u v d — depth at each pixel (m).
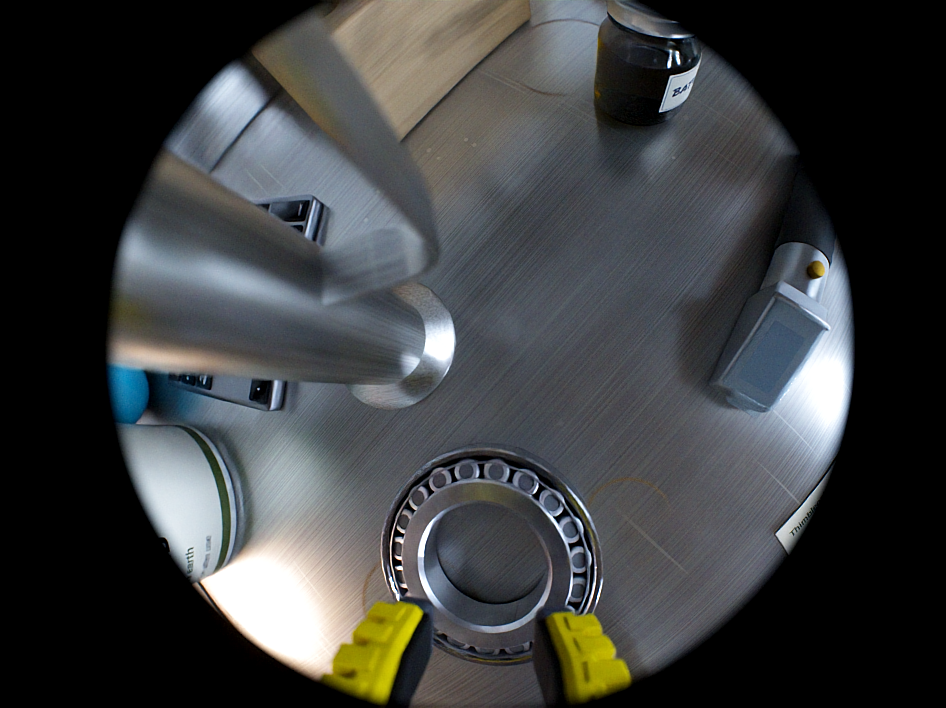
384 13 0.144
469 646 0.143
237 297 0.069
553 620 0.095
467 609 0.151
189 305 0.060
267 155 0.248
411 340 0.161
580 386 0.169
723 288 0.160
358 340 0.119
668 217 0.171
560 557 0.137
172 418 0.230
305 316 0.091
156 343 0.058
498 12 0.189
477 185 0.199
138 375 0.221
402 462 0.183
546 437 0.169
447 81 0.206
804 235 0.129
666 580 0.145
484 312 0.186
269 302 0.078
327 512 0.189
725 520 0.143
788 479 0.139
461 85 0.215
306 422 0.201
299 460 0.198
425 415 0.185
